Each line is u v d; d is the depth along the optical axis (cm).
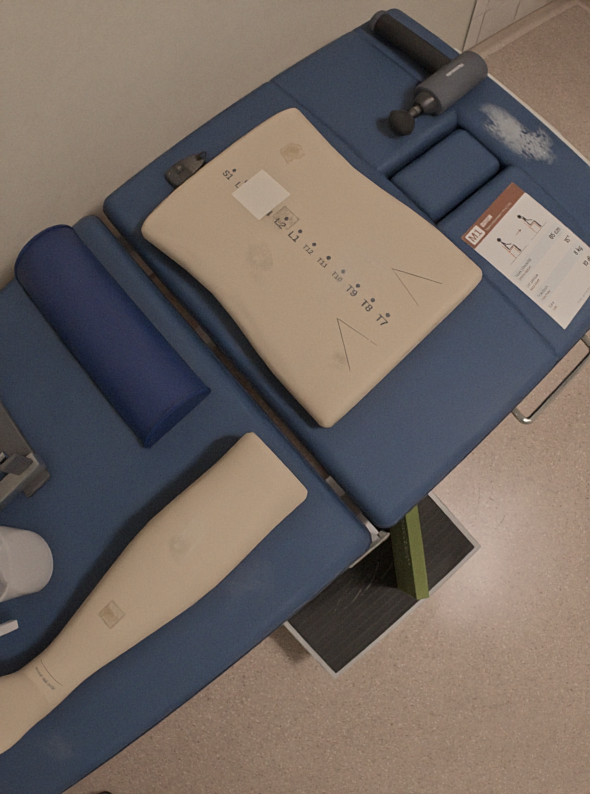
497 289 90.3
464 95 97.8
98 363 83.5
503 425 148.3
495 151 96.2
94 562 82.6
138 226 93.1
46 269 85.6
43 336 89.6
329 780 130.7
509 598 139.5
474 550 121.3
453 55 99.9
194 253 85.5
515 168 94.6
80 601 81.4
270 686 136.2
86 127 91.9
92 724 77.5
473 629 138.2
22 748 76.4
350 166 89.0
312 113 97.3
